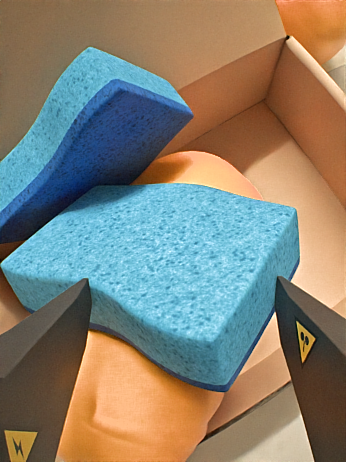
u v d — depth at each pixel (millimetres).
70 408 133
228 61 209
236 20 197
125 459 131
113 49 180
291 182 279
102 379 133
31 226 181
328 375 84
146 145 181
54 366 94
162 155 279
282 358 224
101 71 131
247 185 194
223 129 288
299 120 261
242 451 245
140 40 183
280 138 286
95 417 129
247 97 272
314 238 270
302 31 220
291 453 243
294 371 105
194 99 228
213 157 206
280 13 215
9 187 161
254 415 250
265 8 199
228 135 287
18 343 83
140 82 149
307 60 210
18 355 78
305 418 97
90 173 172
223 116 279
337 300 261
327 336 85
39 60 168
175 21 184
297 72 225
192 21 188
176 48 193
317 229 271
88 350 139
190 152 213
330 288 263
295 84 236
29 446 76
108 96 130
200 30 192
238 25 199
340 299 261
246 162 282
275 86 262
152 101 149
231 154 284
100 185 190
